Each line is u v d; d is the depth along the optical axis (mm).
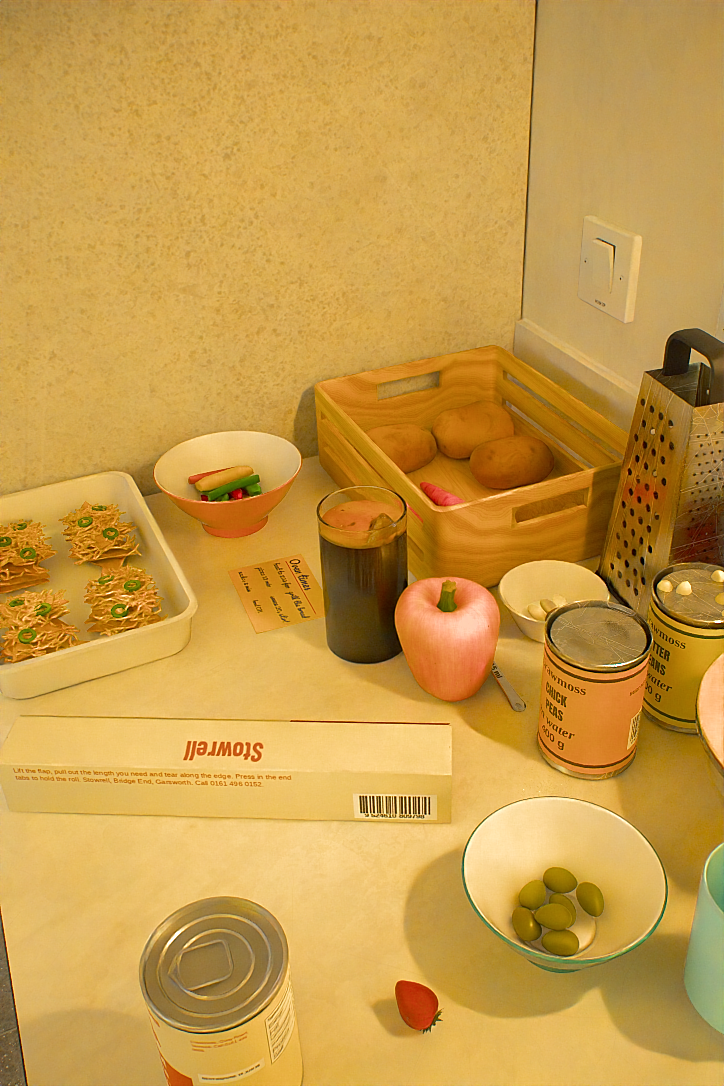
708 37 813
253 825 713
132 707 820
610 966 611
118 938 641
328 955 625
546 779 739
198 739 716
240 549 1009
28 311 959
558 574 910
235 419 1104
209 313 1032
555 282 1106
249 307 1046
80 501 1055
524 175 1097
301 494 1094
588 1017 585
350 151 1007
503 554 919
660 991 597
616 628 714
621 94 928
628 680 688
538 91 1047
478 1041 575
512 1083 555
